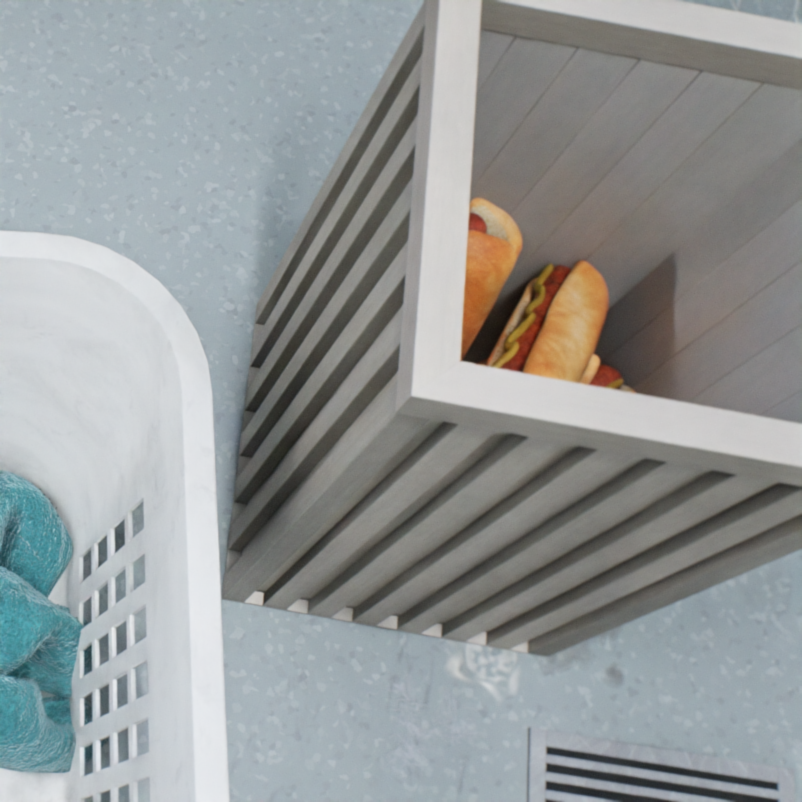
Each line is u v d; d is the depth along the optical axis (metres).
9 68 1.204
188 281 1.146
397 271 0.716
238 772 1.009
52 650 0.997
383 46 1.247
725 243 0.861
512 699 1.046
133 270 0.843
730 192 0.856
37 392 0.970
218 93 1.214
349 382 0.774
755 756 1.046
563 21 0.735
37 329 0.908
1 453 1.055
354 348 0.788
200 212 1.170
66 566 1.024
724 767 1.037
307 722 1.026
